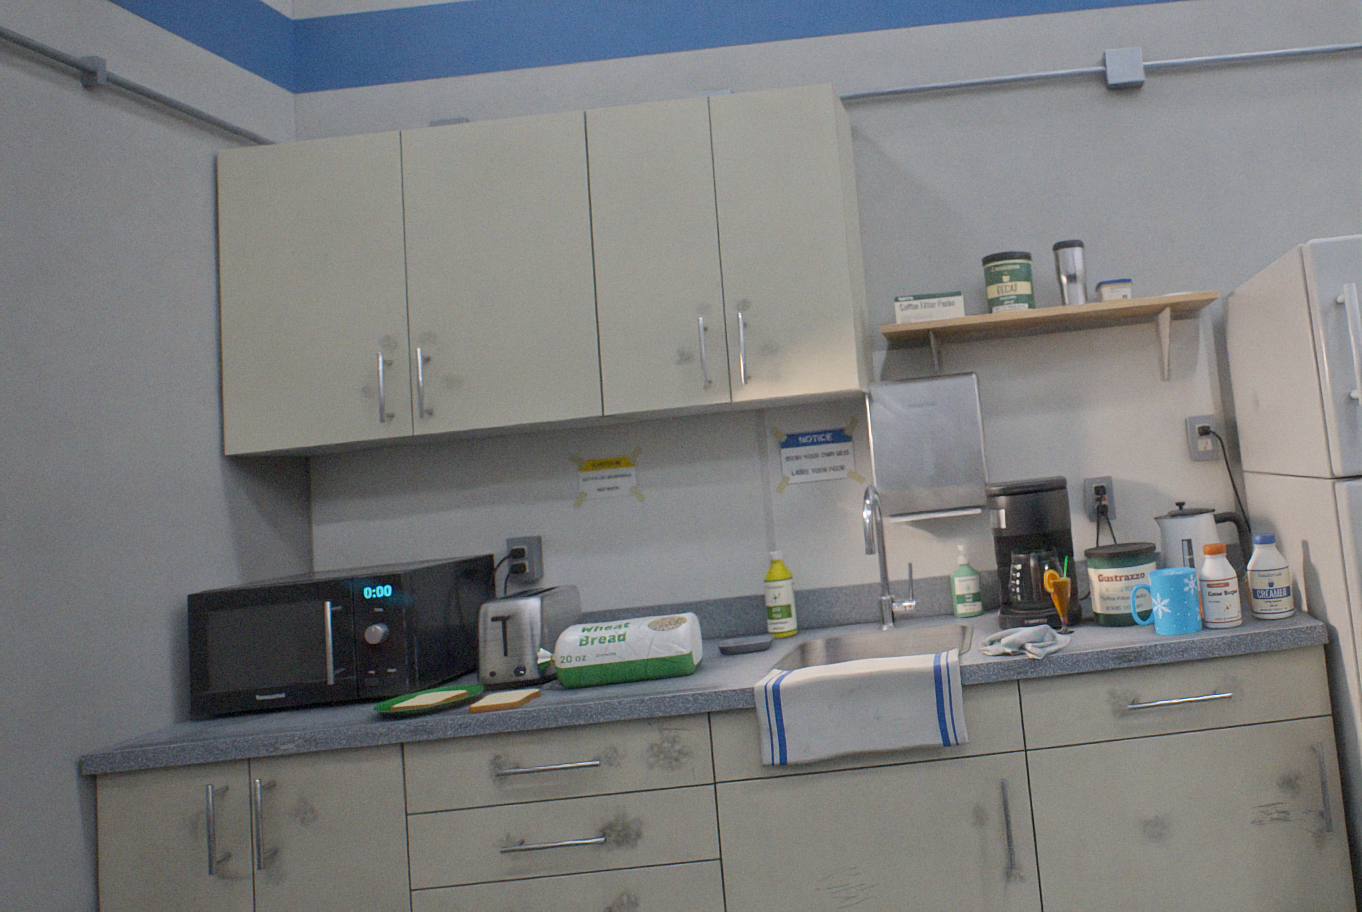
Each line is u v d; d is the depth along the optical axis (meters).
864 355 2.358
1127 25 2.602
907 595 2.430
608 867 1.800
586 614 2.422
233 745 1.793
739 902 1.795
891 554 2.459
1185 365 2.508
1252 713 1.832
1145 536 2.465
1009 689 1.835
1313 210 2.553
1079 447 2.487
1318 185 2.560
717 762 1.820
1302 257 1.819
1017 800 1.815
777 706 1.793
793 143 2.273
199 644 2.010
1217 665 1.841
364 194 2.258
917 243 2.541
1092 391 2.501
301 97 2.576
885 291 2.528
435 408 2.209
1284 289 1.931
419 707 1.851
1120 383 2.503
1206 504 2.473
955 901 1.796
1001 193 2.555
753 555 2.457
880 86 2.582
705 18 2.599
